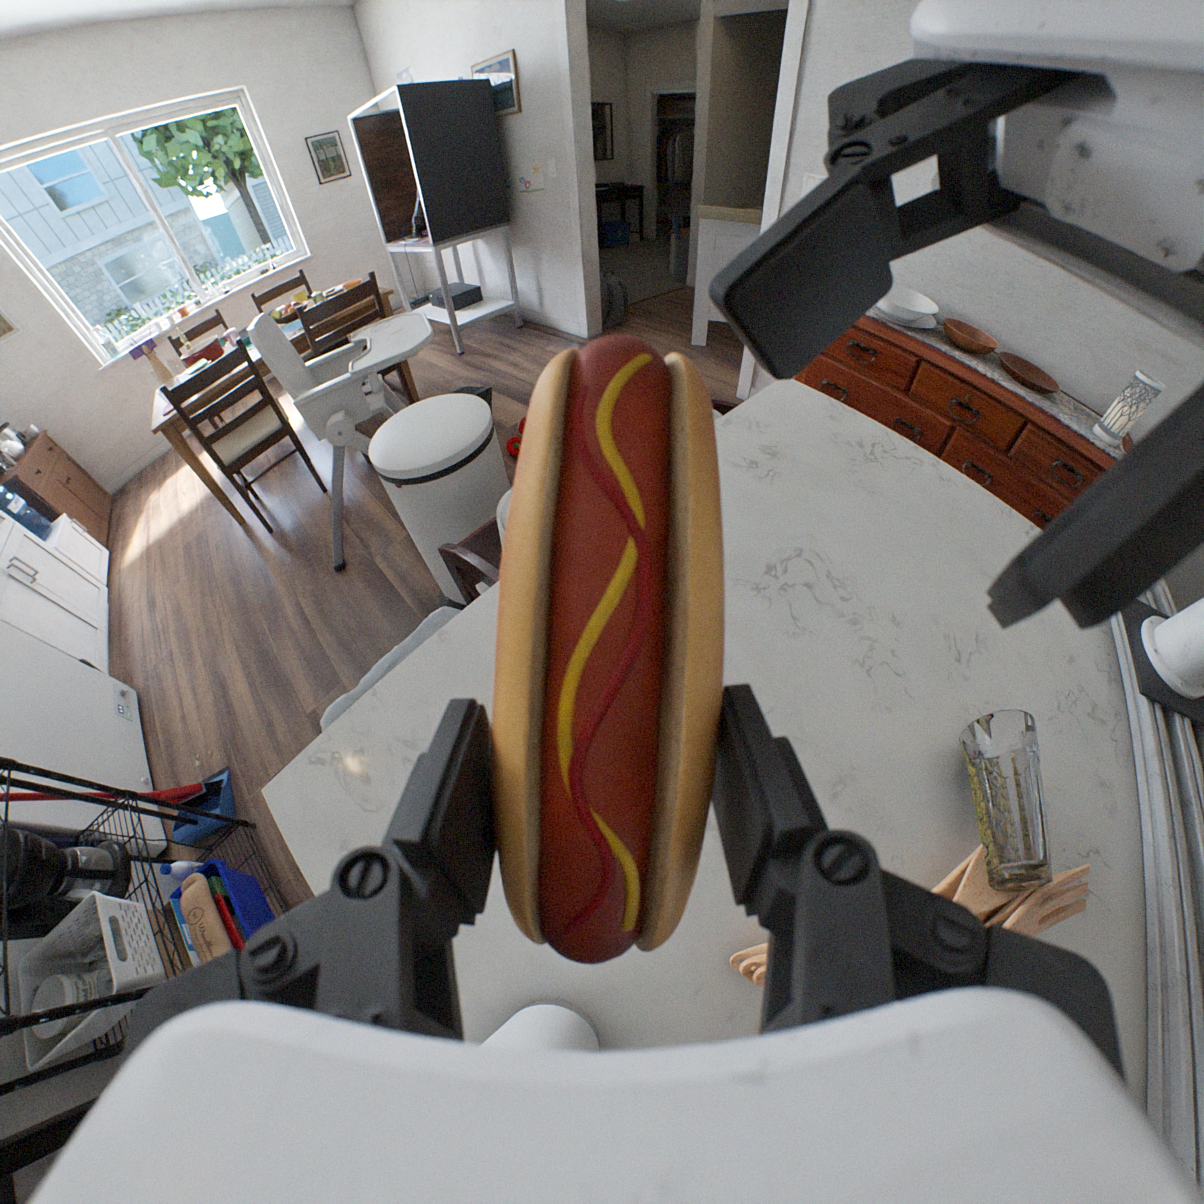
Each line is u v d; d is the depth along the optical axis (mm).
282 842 1058
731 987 248
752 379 2129
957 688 372
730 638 417
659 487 86
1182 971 161
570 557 83
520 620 82
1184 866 205
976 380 981
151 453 2471
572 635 81
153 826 964
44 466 1482
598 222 4149
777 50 1939
